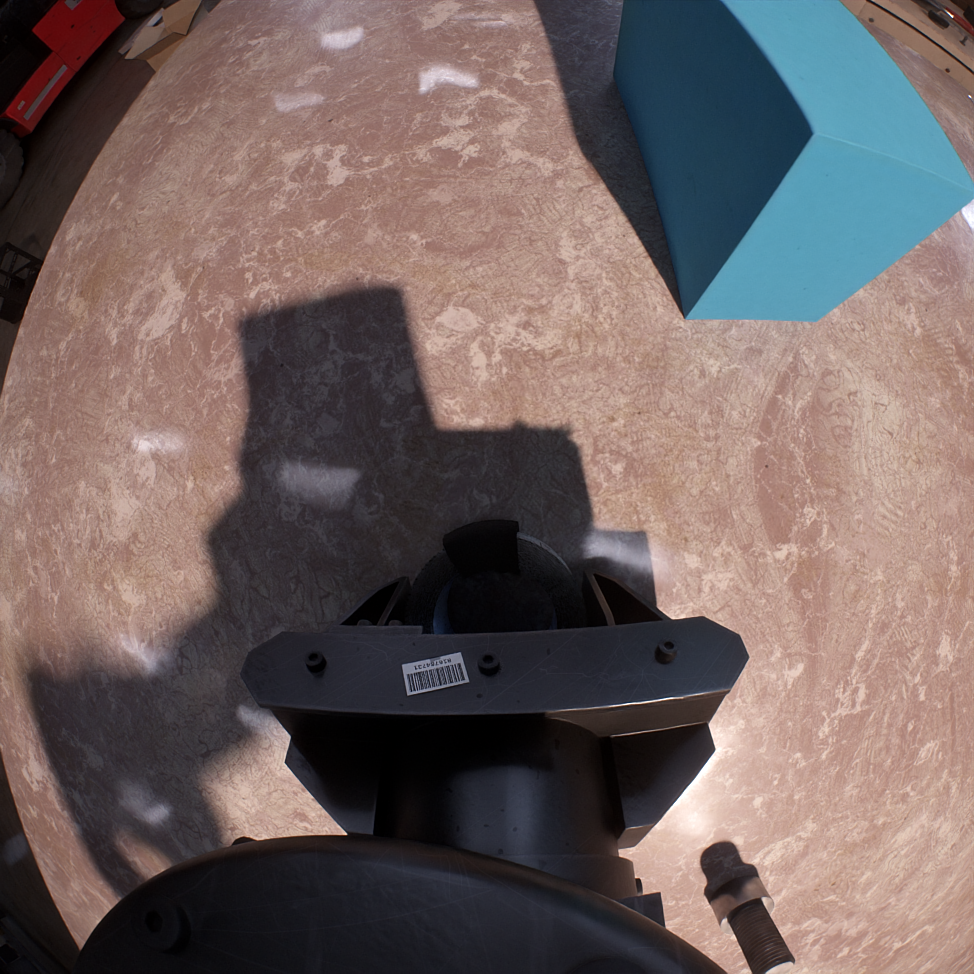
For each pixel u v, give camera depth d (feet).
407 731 0.342
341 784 0.320
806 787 0.536
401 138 0.649
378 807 0.310
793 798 0.537
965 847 0.461
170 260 0.673
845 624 0.551
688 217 0.502
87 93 4.281
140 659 0.632
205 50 0.738
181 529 0.636
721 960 0.513
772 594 0.565
